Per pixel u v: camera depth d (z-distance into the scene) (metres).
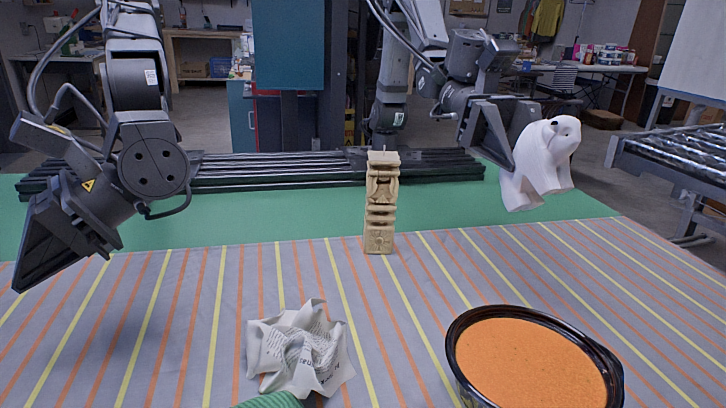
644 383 0.505
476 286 0.666
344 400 0.464
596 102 5.729
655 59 5.542
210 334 0.545
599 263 0.745
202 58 6.475
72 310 0.573
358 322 0.578
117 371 0.485
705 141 2.024
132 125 0.372
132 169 0.376
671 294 0.671
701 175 1.758
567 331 0.502
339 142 2.305
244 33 4.732
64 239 0.423
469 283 0.672
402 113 0.986
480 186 1.045
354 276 0.675
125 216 0.451
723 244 2.684
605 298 0.653
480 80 0.619
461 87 0.656
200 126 4.550
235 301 0.606
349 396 0.469
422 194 0.984
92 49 4.056
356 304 0.613
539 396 0.422
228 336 0.543
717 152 1.854
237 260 0.701
